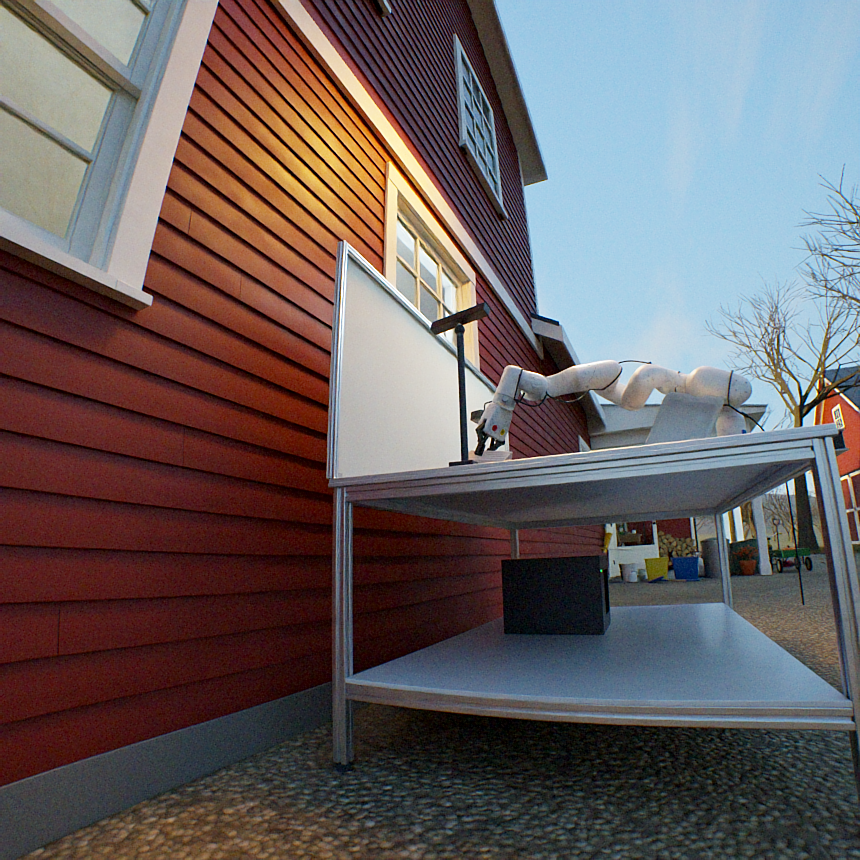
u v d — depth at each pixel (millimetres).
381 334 1617
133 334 1036
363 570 1755
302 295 1631
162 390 1095
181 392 1146
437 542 2346
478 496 1492
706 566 7161
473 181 3735
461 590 2521
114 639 895
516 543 2660
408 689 1047
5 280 786
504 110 5550
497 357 3688
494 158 4486
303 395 1571
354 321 1467
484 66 4970
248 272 1394
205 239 1251
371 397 1508
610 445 8067
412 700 1046
